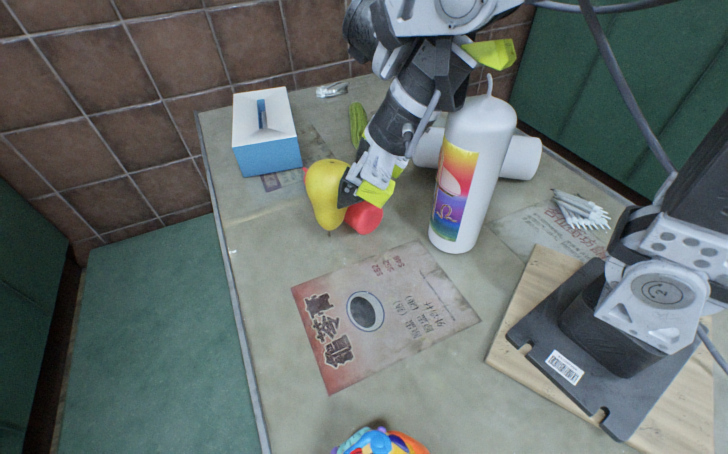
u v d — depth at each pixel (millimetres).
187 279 810
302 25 754
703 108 704
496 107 317
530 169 513
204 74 737
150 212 905
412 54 289
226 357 672
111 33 627
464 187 363
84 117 699
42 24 581
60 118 681
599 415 307
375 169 310
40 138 690
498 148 327
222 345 690
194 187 910
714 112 690
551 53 977
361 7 285
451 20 226
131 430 588
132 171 813
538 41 1003
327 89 800
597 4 823
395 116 302
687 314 246
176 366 664
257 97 665
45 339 657
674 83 734
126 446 572
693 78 702
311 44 790
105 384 645
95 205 830
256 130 576
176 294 781
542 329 357
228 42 716
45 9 570
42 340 649
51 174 743
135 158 795
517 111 1165
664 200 250
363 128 626
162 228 937
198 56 710
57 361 723
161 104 741
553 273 416
